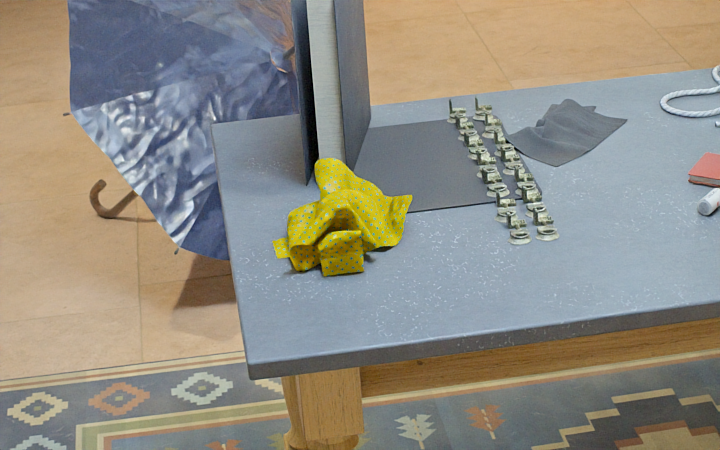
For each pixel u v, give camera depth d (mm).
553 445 3204
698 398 3318
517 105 2804
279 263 2314
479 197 2462
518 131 2644
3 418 3436
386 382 2223
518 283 2208
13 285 4023
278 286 2249
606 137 2647
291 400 2929
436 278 2239
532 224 2372
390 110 2823
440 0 5882
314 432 2206
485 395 3394
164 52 3762
